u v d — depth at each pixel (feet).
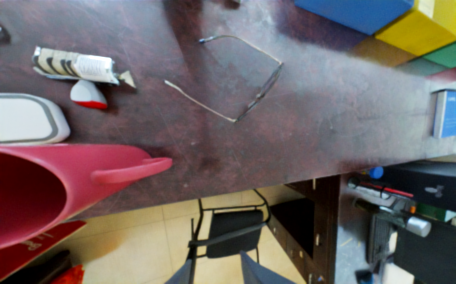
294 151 0.750
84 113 0.426
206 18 0.515
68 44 0.395
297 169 0.775
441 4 0.959
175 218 3.219
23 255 1.784
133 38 0.446
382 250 1.899
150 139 0.498
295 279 5.054
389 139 1.088
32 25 0.367
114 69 0.407
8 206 0.255
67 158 0.226
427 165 1.512
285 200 4.391
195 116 0.544
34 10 0.365
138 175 0.280
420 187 1.264
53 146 0.242
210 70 0.543
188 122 0.537
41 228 0.216
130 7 0.434
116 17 0.425
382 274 2.031
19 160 0.275
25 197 0.283
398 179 1.409
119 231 2.842
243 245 2.307
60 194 0.335
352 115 0.888
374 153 1.036
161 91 0.492
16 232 0.216
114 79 0.397
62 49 0.392
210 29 0.524
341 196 1.527
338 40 0.765
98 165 0.268
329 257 1.781
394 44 0.941
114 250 2.852
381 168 1.391
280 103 0.679
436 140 1.421
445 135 1.382
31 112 0.364
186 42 0.501
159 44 0.473
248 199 3.882
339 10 0.674
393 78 1.003
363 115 0.930
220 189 0.621
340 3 0.639
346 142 0.901
